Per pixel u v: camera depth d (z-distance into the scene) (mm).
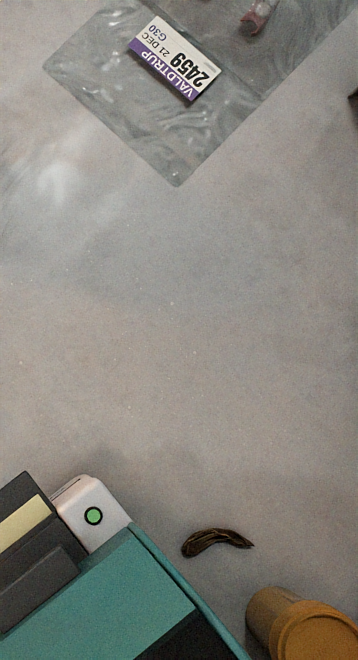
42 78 513
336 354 484
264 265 493
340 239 495
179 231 497
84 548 390
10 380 484
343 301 489
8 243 497
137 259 494
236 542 463
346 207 498
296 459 475
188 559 467
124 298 491
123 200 500
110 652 309
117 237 496
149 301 490
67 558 365
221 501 472
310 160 503
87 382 483
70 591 352
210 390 482
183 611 305
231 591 464
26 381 484
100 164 504
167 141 505
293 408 479
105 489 393
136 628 312
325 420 478
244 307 489
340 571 465
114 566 349
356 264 492
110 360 485
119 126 506
